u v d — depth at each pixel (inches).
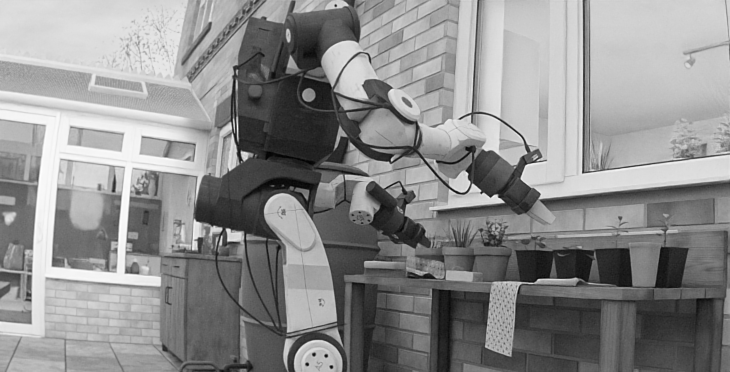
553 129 79.97
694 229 61.05
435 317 89.49
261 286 88.38
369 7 122.68
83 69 231.39
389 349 102.80
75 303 182.29
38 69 209.43
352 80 45.72
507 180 55.20
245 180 52.29
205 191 51.05
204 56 251.59
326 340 53.98
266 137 52.22
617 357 46.51
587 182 75.50
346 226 92.35
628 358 47.21
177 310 165.97
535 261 68.75
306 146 53.65
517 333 79.34
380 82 46.08
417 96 103.78
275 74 52.17
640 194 66.95
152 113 204.64
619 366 46.46
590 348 69.88
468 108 95.47
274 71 51.28
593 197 72.12
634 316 47.91
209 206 51.08
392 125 45.67
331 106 54.09
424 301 96.00
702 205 60.63
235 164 195.20
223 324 165.63
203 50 258.10
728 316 57.06
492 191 55.05
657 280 56.21
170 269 178.77
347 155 121.92
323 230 89.97
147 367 157.13
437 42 100.88
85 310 184.68
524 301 78.96
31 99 171.94
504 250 74.75
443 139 50.94
